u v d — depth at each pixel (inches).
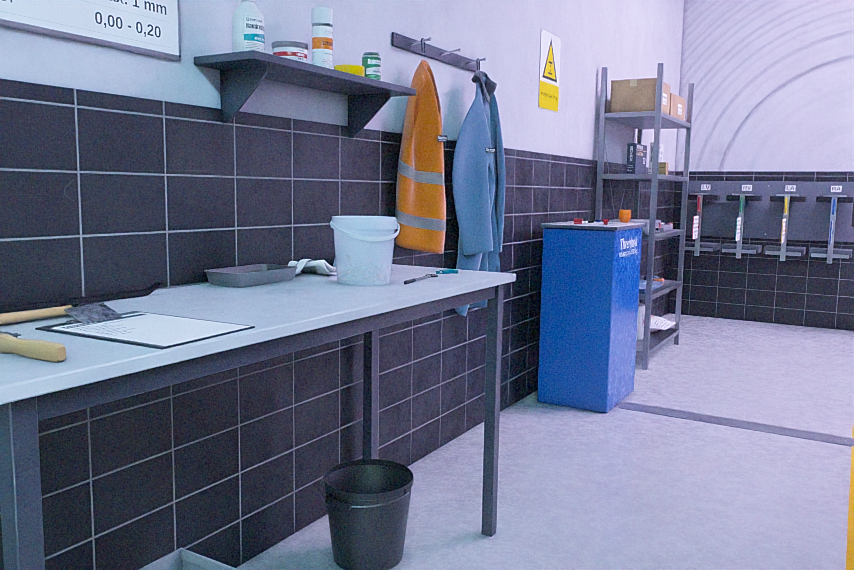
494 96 130.09
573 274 154.64
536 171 161.14
